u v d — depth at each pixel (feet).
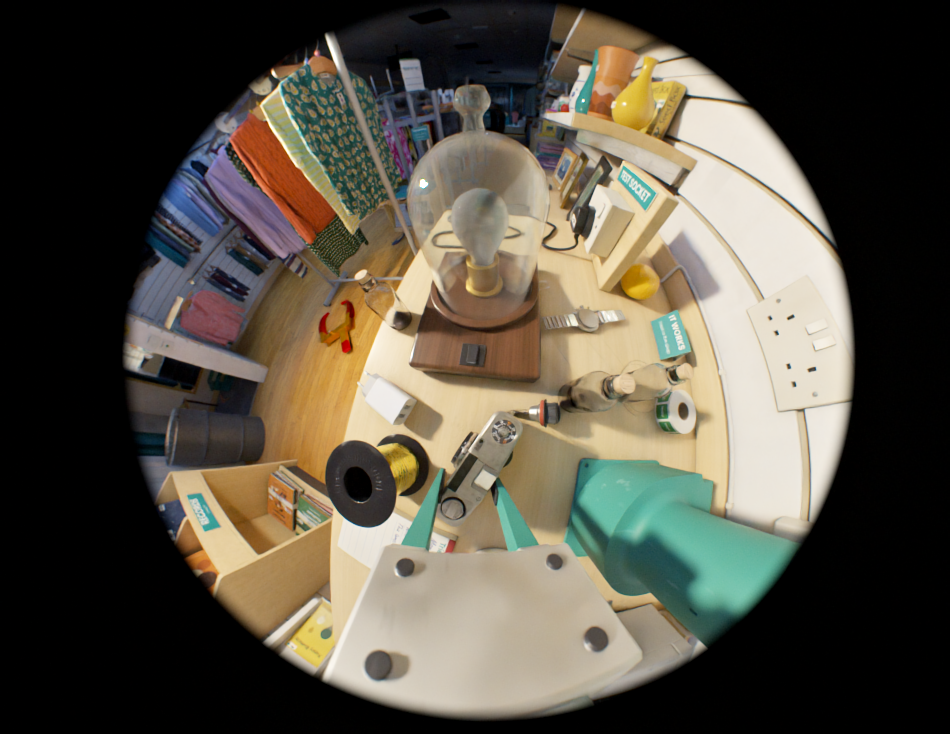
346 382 3.580
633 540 0.256
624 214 0.512
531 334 0.644
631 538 0.263
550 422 0.523
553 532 0.474
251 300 4.576
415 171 4.925
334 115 0.693
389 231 5.741
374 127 1.181
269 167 0.812
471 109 3.180
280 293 5.059
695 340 0.631
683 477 0.309
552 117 0.972
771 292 0.246
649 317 0.781
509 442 0.410
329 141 0.857
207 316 2.178
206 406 2.800
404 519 0.473
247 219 1.192
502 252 0.775
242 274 3.846
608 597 0.326
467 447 0.459
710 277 0.540
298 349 3.966
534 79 9.519
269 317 4.601
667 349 0.661
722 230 0.411
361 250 5.411
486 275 0.605
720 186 0.332
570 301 0.814
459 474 0.380
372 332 4.030
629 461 0.532
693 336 0.644
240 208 1.007
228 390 3.475
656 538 0.213
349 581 0.361
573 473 0.552
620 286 0.856
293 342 4.069
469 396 0.667
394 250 5.201
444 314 0.654
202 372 2.704
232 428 2.122
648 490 0.313
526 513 0.508
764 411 0.267
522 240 0.993
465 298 0.710
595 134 0.546
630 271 0.731
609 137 0.534
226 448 1.817
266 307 4.855
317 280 5.024
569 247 0.885
